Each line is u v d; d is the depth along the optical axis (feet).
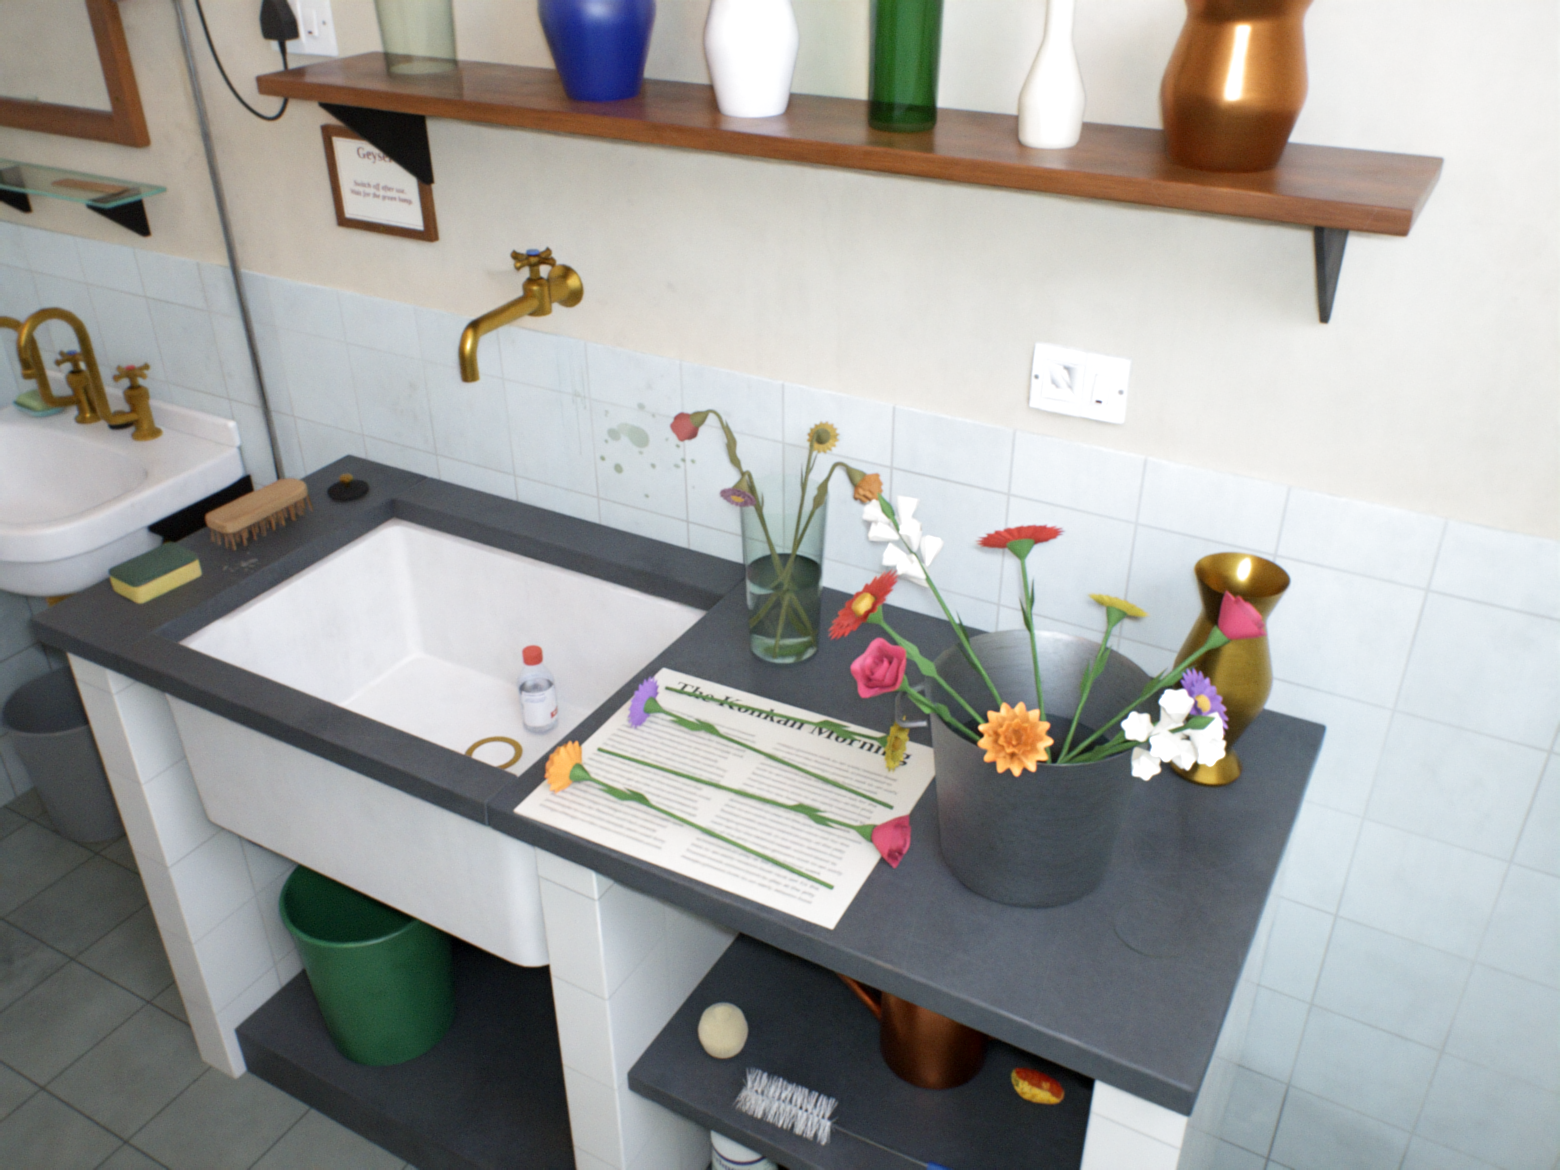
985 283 4.791
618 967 4.903
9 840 8.607
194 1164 6.554
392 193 5.985
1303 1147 5.844
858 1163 4.823
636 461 5.982
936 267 4.858
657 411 5.790
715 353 5.527
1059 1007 3.752
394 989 6.373
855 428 5.318
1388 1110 5.523
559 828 4.422
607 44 4.571
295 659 6.171
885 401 5.222
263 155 6.324
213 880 6.501
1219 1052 4.298
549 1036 6.812
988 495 5.151
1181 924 4.021
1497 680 4.488
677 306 5.516
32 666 8.838
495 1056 6.707
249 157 6.377
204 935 6.539
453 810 4.653
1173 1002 3.764
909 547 4.201
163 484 6.969
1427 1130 5.470
